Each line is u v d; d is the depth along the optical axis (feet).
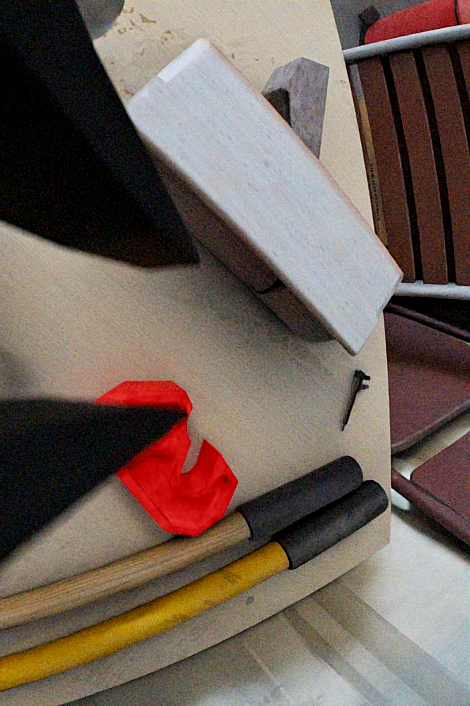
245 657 1.324
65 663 0.870
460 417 2.461
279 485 1.161
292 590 1.293
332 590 1.577
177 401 0.882
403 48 1.899
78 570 0.945
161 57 0.782
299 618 1.519
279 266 0.752
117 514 0.963
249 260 0.842
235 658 1.328
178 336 0.943
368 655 1.313
